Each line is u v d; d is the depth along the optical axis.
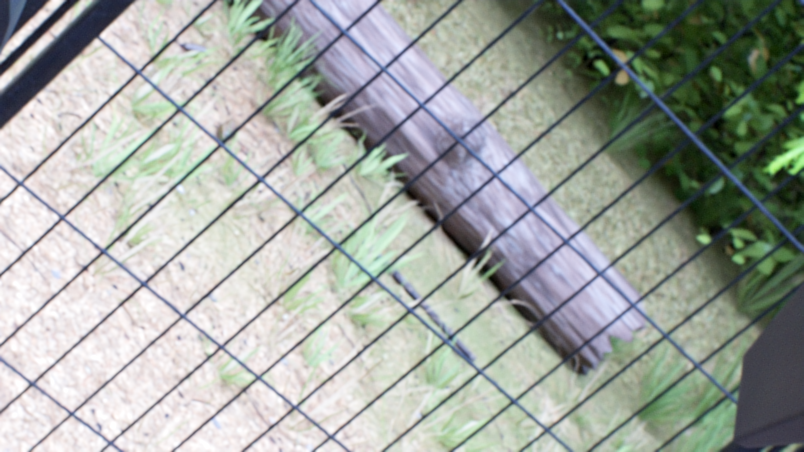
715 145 4.998
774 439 0.181
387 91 3.830
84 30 1.428
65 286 1.547
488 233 3.906
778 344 0.185
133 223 1.524
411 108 3.837
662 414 4.228
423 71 3.857
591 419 3.826
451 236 3.986
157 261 2.715
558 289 3.937
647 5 4.754
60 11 1.425
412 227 3.698
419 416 3.119
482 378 3.524
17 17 0.177
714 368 4.203
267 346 2.674
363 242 3.468
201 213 2.975
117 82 3.051
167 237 2.689
